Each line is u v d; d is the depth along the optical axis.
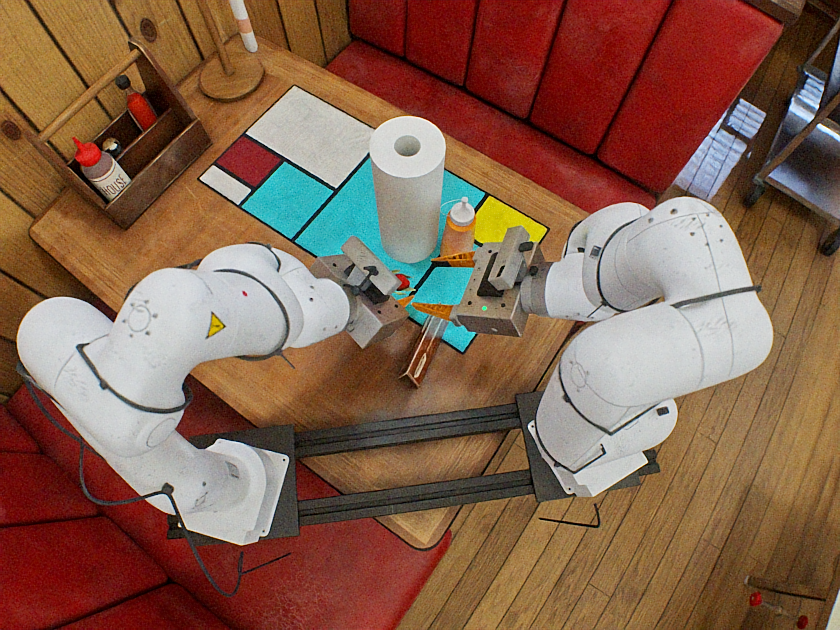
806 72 1.973
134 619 0.796
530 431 0.813
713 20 0.935
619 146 1.322
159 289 0.360
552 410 0.475
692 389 0.387
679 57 1.040
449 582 1.438
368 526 1.081
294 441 0.817
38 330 0.384
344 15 1.553
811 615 1.095
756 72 2.187
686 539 1.472
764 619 1.376
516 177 1.053
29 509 0.862
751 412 1.613
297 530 0.763
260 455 0.745
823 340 1.704
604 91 1.223
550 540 1.479
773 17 0.869
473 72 1.425
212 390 0.889
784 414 1.609
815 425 1.593
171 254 0.989
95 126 1.039
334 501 0.784
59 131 0.969
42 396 1.182
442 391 0.888
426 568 1.060
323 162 1.065
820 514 1.485
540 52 1.248
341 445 0.815
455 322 0.723
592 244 0.548
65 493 1.007
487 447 0.853
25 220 1.011
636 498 1.520
